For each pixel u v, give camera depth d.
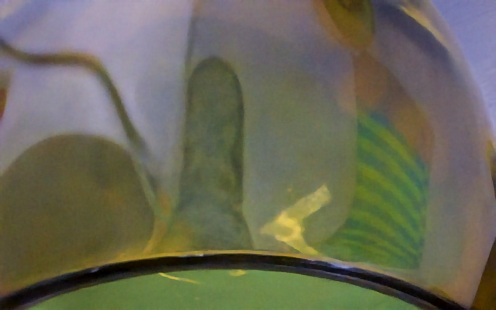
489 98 0.372
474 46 0.355
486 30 0.350
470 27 0.349
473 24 0.348
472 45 0.354
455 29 0.349
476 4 0.342
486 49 0.356
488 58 0.359
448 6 0.342
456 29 0.349
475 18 0.346
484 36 0.352
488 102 0.373
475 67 0.361
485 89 0.369
